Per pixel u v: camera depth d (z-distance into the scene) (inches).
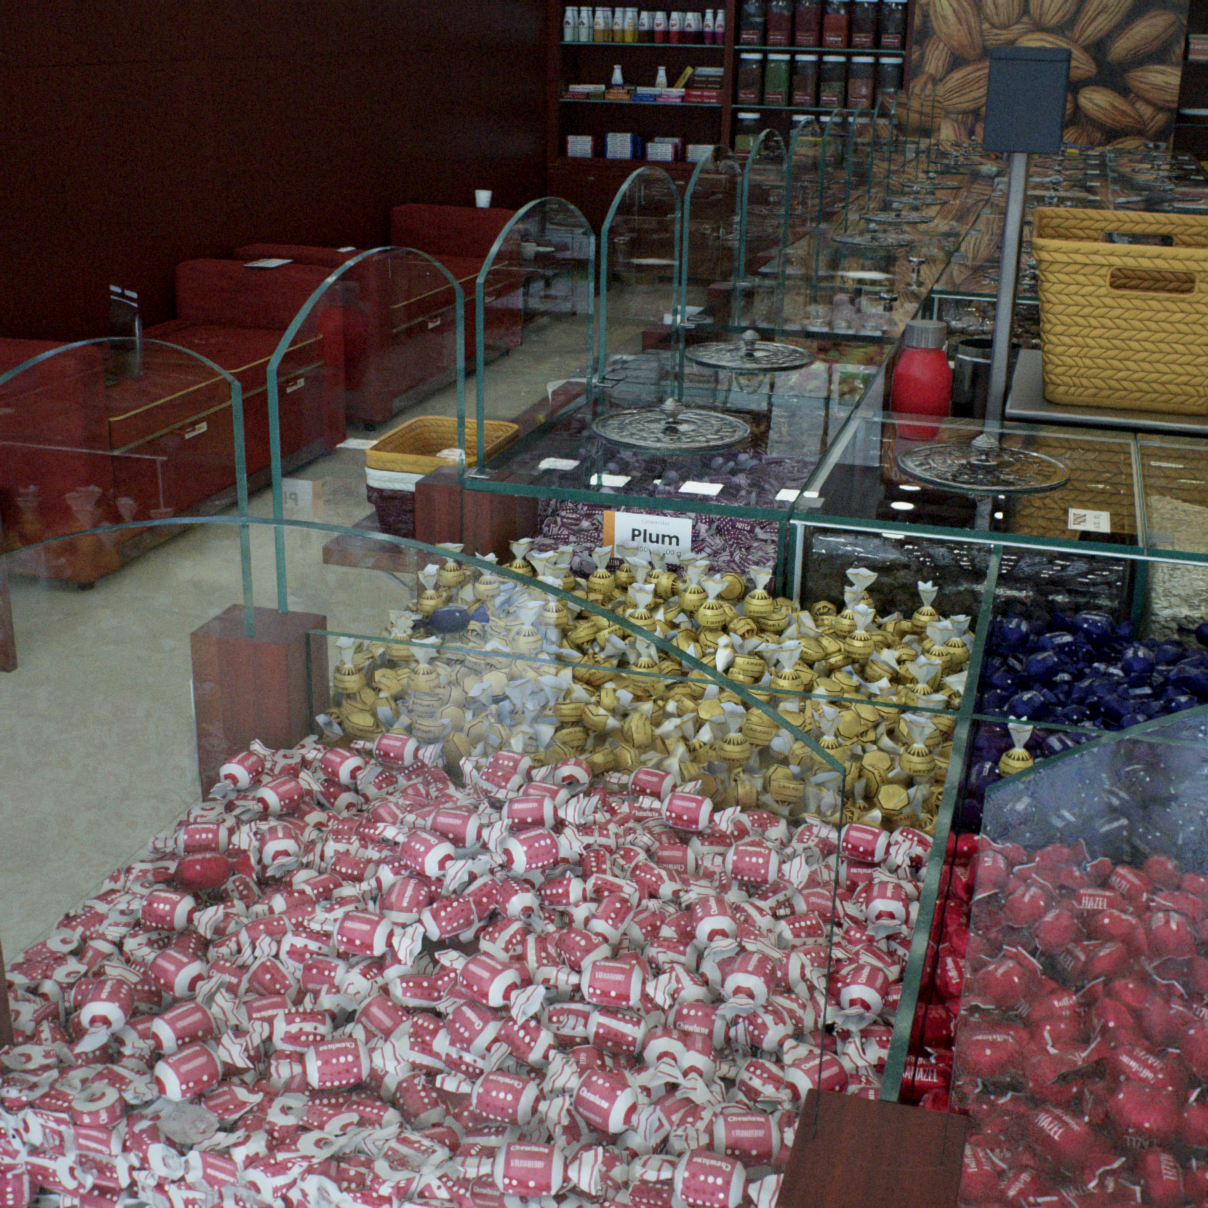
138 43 184.65
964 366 89.05
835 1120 24.93
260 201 217.20
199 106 199.23
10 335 168.45
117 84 181.64
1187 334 67.75
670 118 334.57
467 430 84.46
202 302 195.80
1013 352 88.35
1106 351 68.99
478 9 285.26
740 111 326.52
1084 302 68.26
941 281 106.20
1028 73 66.18
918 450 62.20
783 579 57.36
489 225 251.70
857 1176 23.70
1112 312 68.15
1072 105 298.11
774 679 45.36
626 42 331.92
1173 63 290.85
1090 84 296.04
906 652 50.46
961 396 89.65
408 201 265.43
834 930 35.69
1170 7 287.95
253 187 214.89
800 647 45.16
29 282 170.50
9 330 168.18
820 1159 24.05
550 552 52.60
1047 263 68.05
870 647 48.11
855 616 48.01
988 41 298.63
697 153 323.15
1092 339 68.90
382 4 246.75
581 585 57.00
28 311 170.94
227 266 194.33
